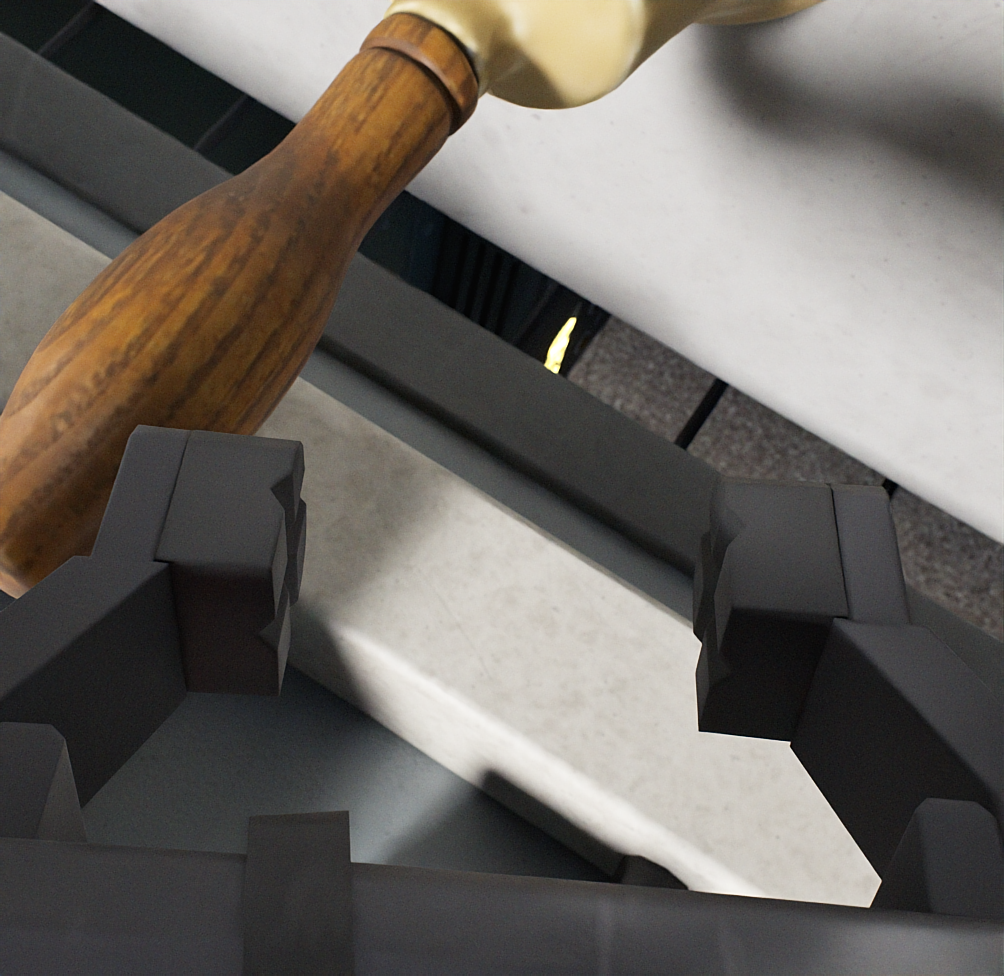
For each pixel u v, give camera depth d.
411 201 0.726
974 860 0.108
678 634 0.285
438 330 0.344
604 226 0.330
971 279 0.284
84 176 0.350
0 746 0.110
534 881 0.098
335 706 0.306
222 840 0.291
